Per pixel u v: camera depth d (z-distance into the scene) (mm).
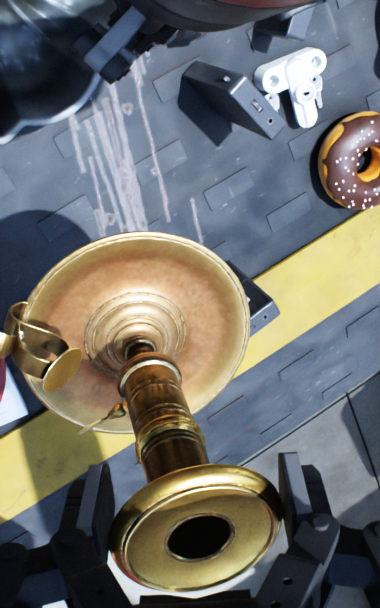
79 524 205
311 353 783
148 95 567
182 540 236
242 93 492
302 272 710
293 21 521
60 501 729
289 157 649
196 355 357
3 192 554
